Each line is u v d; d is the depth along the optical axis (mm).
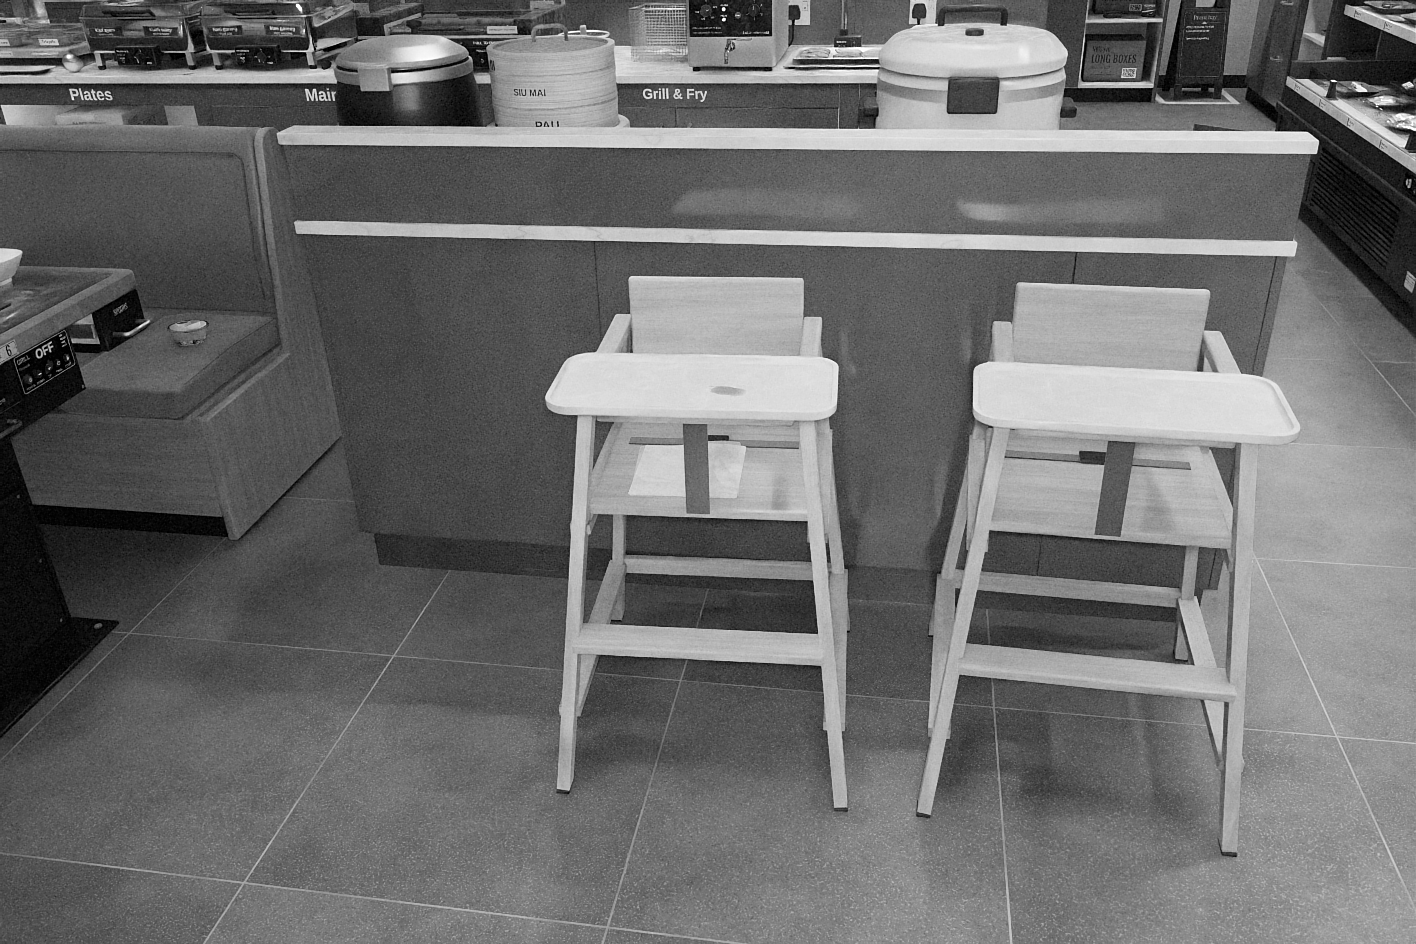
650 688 2277
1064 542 2350
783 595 2546
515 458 2481
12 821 2010
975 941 1732
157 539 2839
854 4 4025
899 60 2168
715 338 2043
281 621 2516
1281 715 2153
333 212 2284
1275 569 2578
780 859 1883
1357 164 4170
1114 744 2098
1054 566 2379
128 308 2276
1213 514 1789
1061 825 1930
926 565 2430
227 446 2734
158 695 2304
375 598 2583
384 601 2572
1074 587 2256
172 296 3011
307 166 2249
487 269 2289
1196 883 1815
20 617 2300
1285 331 3797
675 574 2384
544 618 2496
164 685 2331
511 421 2440
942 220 2088
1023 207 2053
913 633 2410
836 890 1824
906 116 2192
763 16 3592
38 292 2181
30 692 2308
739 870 1865
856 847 1901
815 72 3629
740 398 1724
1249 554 1696
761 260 2184
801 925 1767
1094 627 2409
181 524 2840
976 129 2140
